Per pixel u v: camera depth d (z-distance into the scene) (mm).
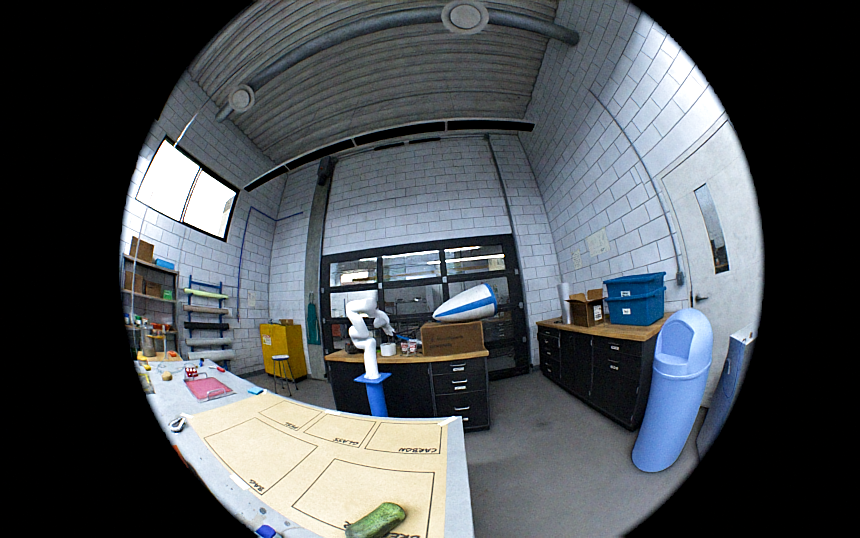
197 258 1349
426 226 3326
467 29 976
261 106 1665
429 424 557
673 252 847
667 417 278
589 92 1266
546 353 2366
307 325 2999
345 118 2815
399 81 2280
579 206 2287
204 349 1219
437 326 1670
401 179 3552
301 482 171
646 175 1004
